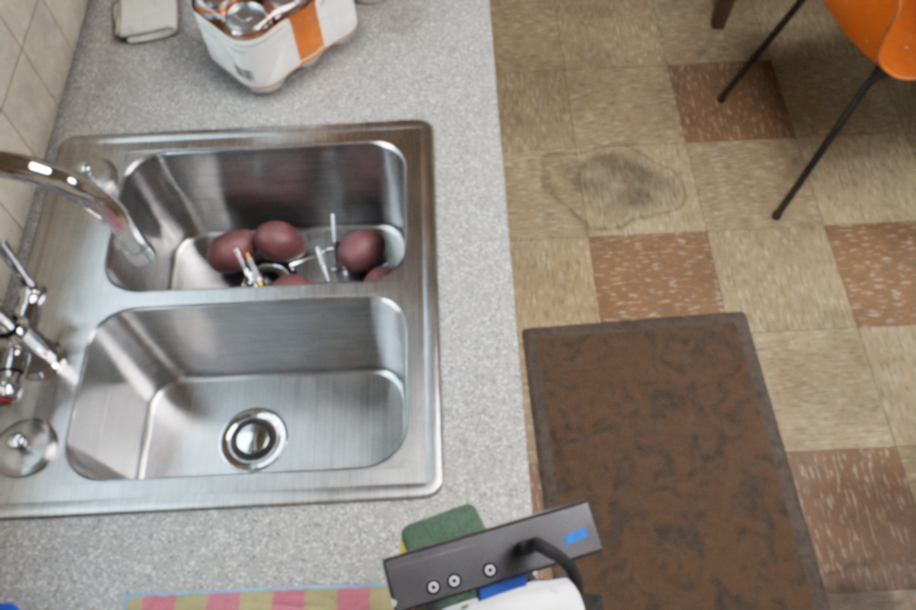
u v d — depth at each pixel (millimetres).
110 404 1011
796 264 2085
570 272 2088
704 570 1704
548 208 2192
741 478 1801
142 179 1133
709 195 2202
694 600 1674
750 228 2144
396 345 1063
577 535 478
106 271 1026
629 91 2401
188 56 1216
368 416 1103
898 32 1864
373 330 1056
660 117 2347
